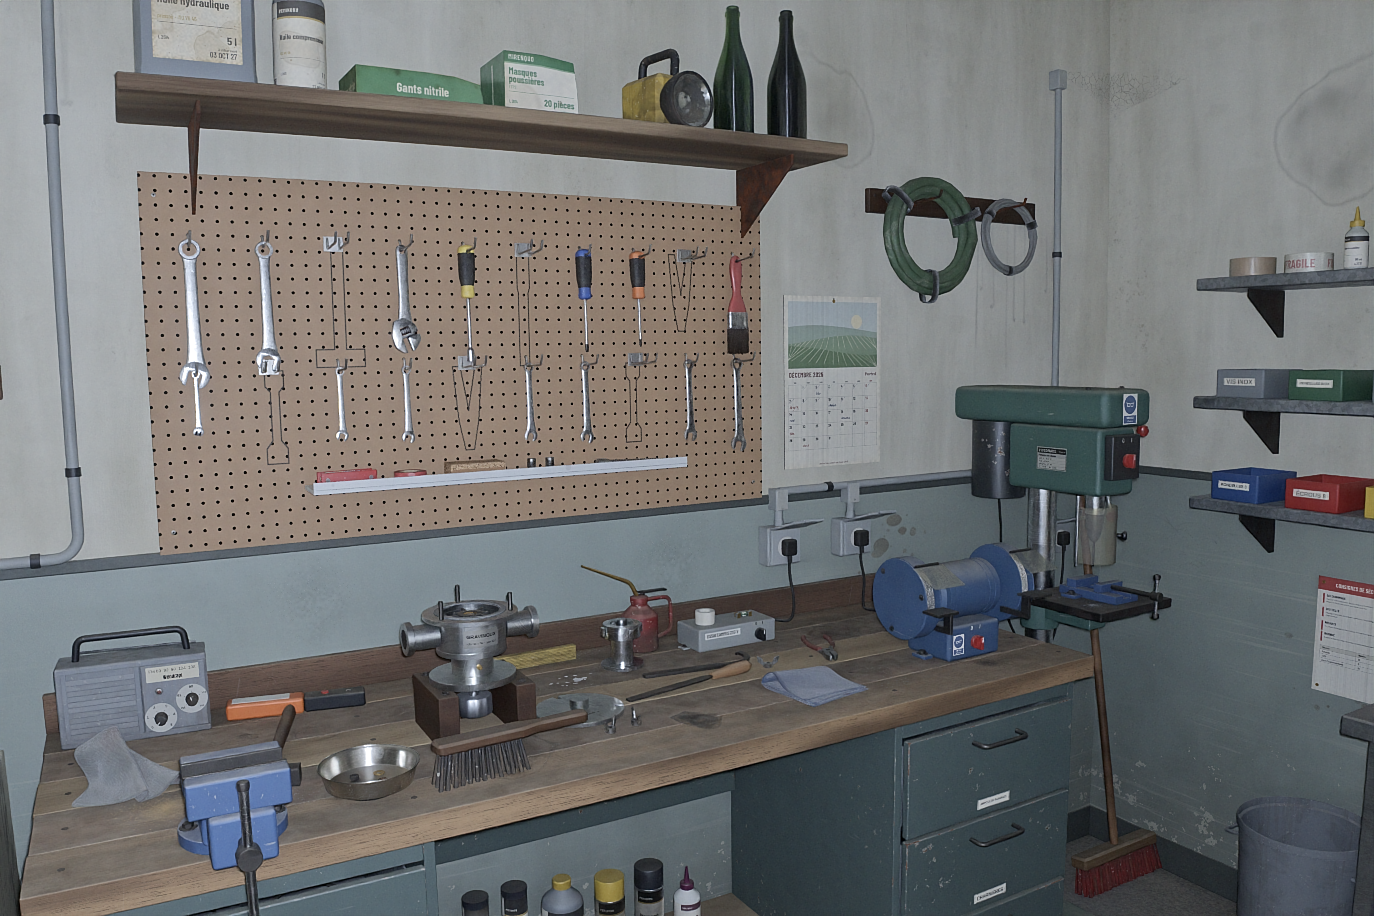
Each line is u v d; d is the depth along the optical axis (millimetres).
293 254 1873
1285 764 2619
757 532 2468
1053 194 2873
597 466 2109
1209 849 2827
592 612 2268
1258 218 2594
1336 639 2482
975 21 2676
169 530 1808
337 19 1895
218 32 1624
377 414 1975
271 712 1828
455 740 1534
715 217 2308
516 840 2169
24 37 1648
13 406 1690
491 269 2063
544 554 2200
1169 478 2880
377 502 1990
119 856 1301
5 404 1684
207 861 1294
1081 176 2925
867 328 2576
